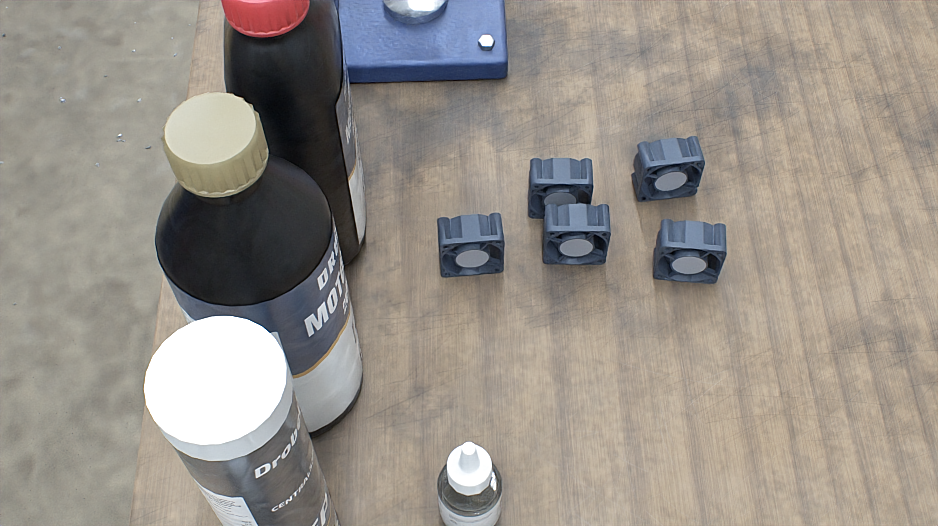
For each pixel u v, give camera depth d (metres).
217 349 0.416
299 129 0.577
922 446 0.642
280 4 0.517
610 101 0.778
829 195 0.735
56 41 2.019
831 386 0.662
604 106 0.776
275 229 0.493
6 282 1.754
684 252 0.677
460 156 0.755
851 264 0.707
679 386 0.664
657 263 0.686
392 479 0.635
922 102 0.775
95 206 1.828
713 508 0.624
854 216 0.726
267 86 0.552
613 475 0.635
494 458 0.641
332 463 0.641
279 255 0.498
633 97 0.780
